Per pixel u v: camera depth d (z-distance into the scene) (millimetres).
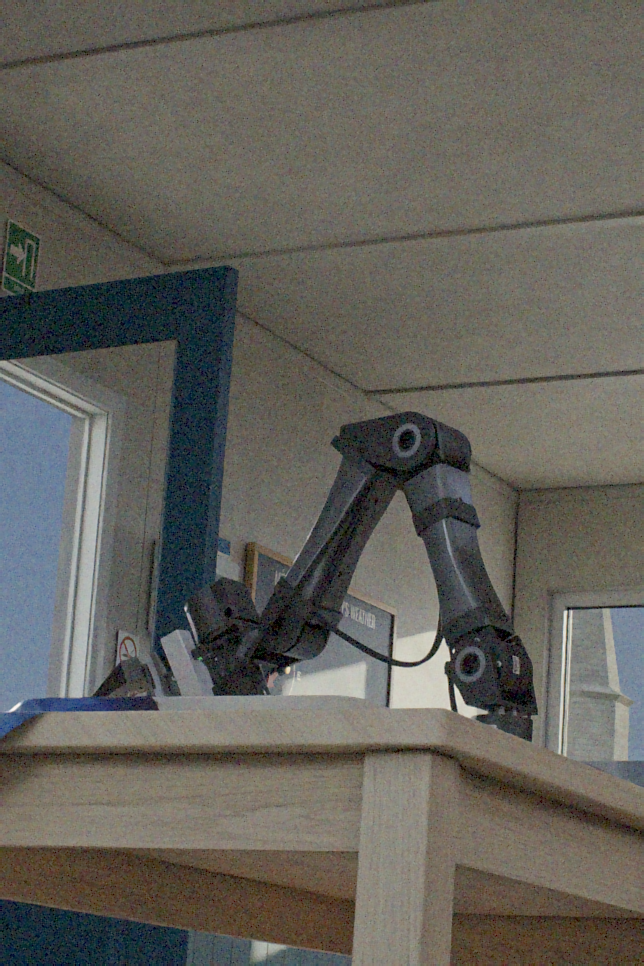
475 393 7126
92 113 5208
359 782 1932
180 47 4811
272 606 2620
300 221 5787
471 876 3021
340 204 5656
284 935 3376
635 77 4837
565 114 5046
